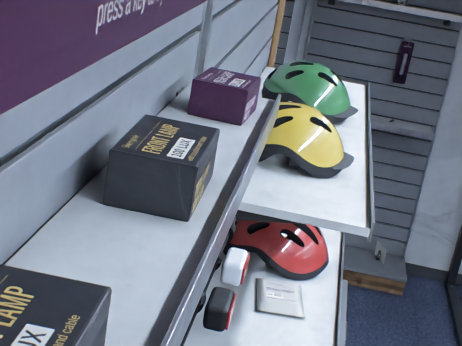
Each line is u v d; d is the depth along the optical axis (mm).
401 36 4872
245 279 1729
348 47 4943
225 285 1688
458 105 4976
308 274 1767
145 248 611
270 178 1457
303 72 1892
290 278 1769
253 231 1793
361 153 1704
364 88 2347
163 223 661
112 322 503
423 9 4608
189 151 688
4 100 434
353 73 4987
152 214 673
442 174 5124
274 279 1713
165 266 588
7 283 427
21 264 555
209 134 745
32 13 448
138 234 633
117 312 515
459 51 4877
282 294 1650
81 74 645
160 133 724
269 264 1784
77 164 685
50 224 624
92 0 549
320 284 1765
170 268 586
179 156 671
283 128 1486
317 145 1487
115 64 740
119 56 748
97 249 596
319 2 4890
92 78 677
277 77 1914
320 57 4990
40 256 571
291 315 1599
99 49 589
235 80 1000
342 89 1903
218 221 684
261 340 1502
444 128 5033
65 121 643
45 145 594
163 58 944
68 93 622
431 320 4789
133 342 485
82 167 702
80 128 672
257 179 1440
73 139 659
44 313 404
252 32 1860
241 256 1048
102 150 757
